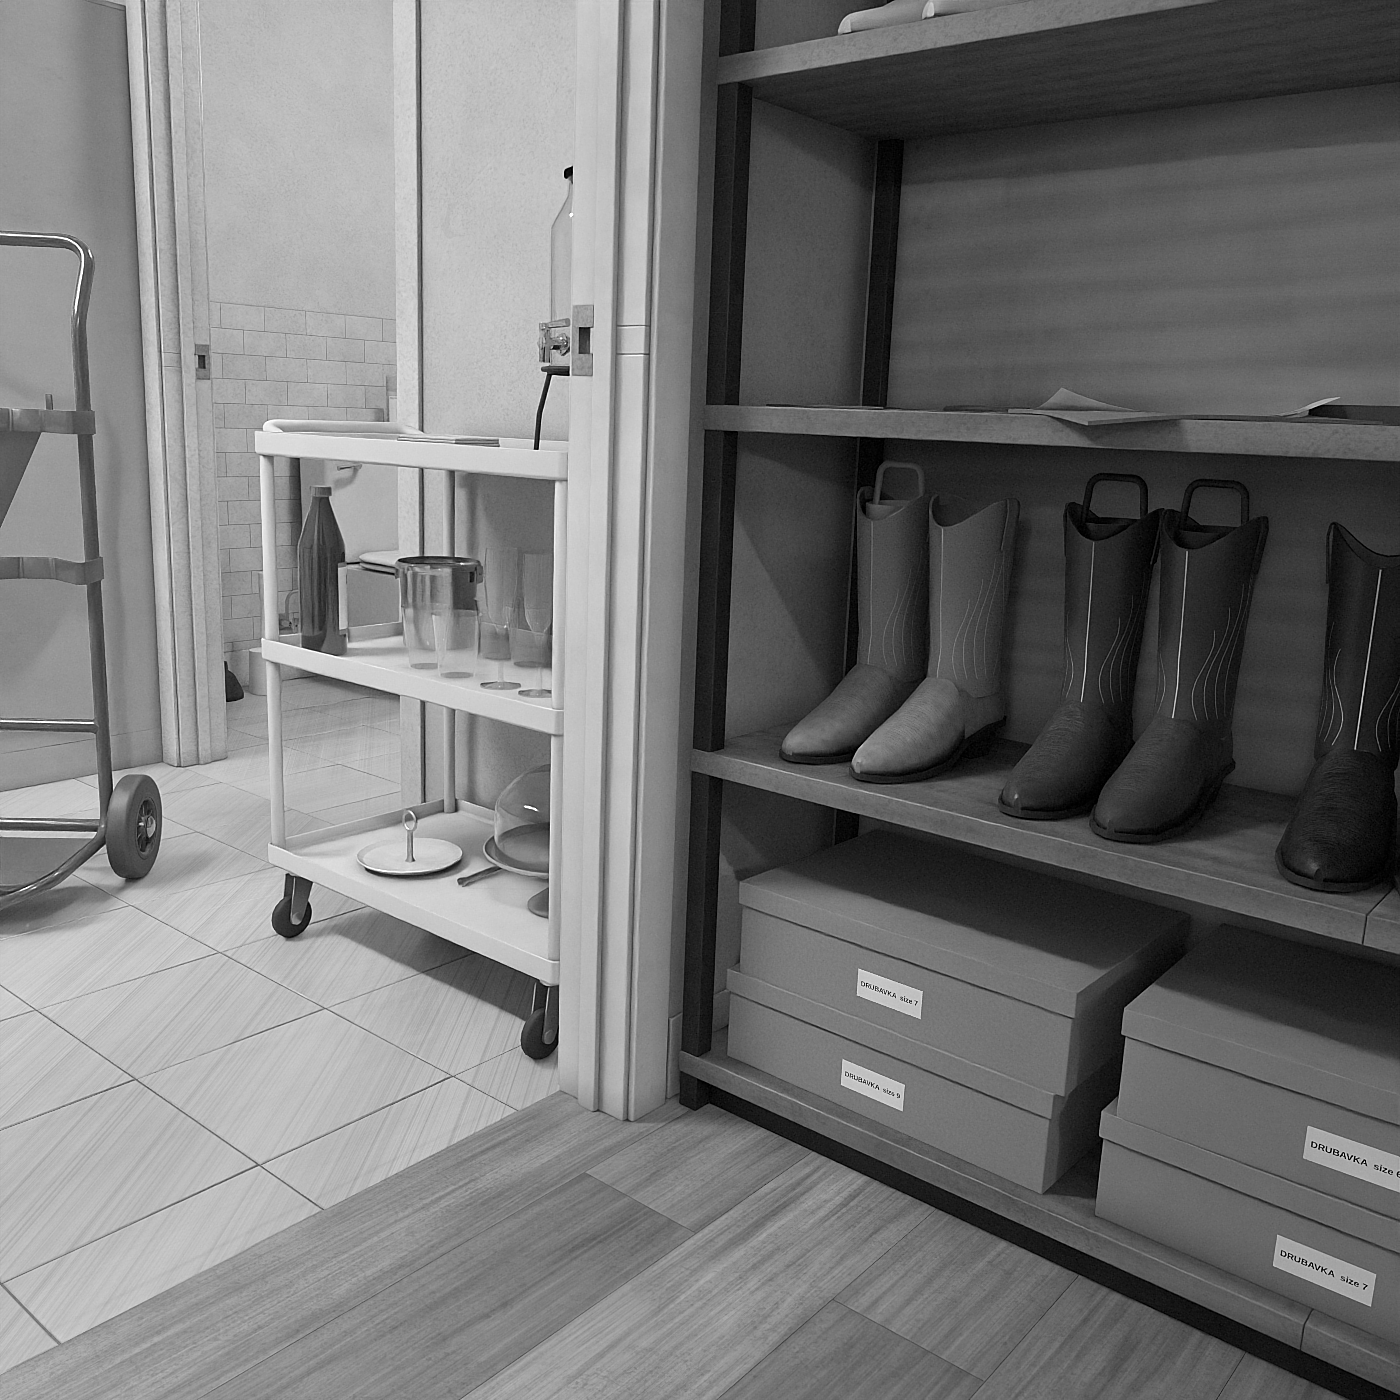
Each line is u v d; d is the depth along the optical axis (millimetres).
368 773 3295
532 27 2178
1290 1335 1266
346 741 3597
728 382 1555
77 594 3088
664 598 1594
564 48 2139
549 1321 1336
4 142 2809
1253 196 1486
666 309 1513
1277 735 1550
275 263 4082
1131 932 1560
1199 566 1395
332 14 4094
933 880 1712
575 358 1583
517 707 1783
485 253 2325
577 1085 1766
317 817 2929
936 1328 1348
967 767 1621
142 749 3277
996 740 1767
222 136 3884
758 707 1802
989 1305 1386
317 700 4075
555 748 1754
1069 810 1425
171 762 3292
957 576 1584
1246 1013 1352
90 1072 1791
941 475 1788
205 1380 1238
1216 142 1503
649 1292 1386
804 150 1680
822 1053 1632
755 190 1618
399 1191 1547
